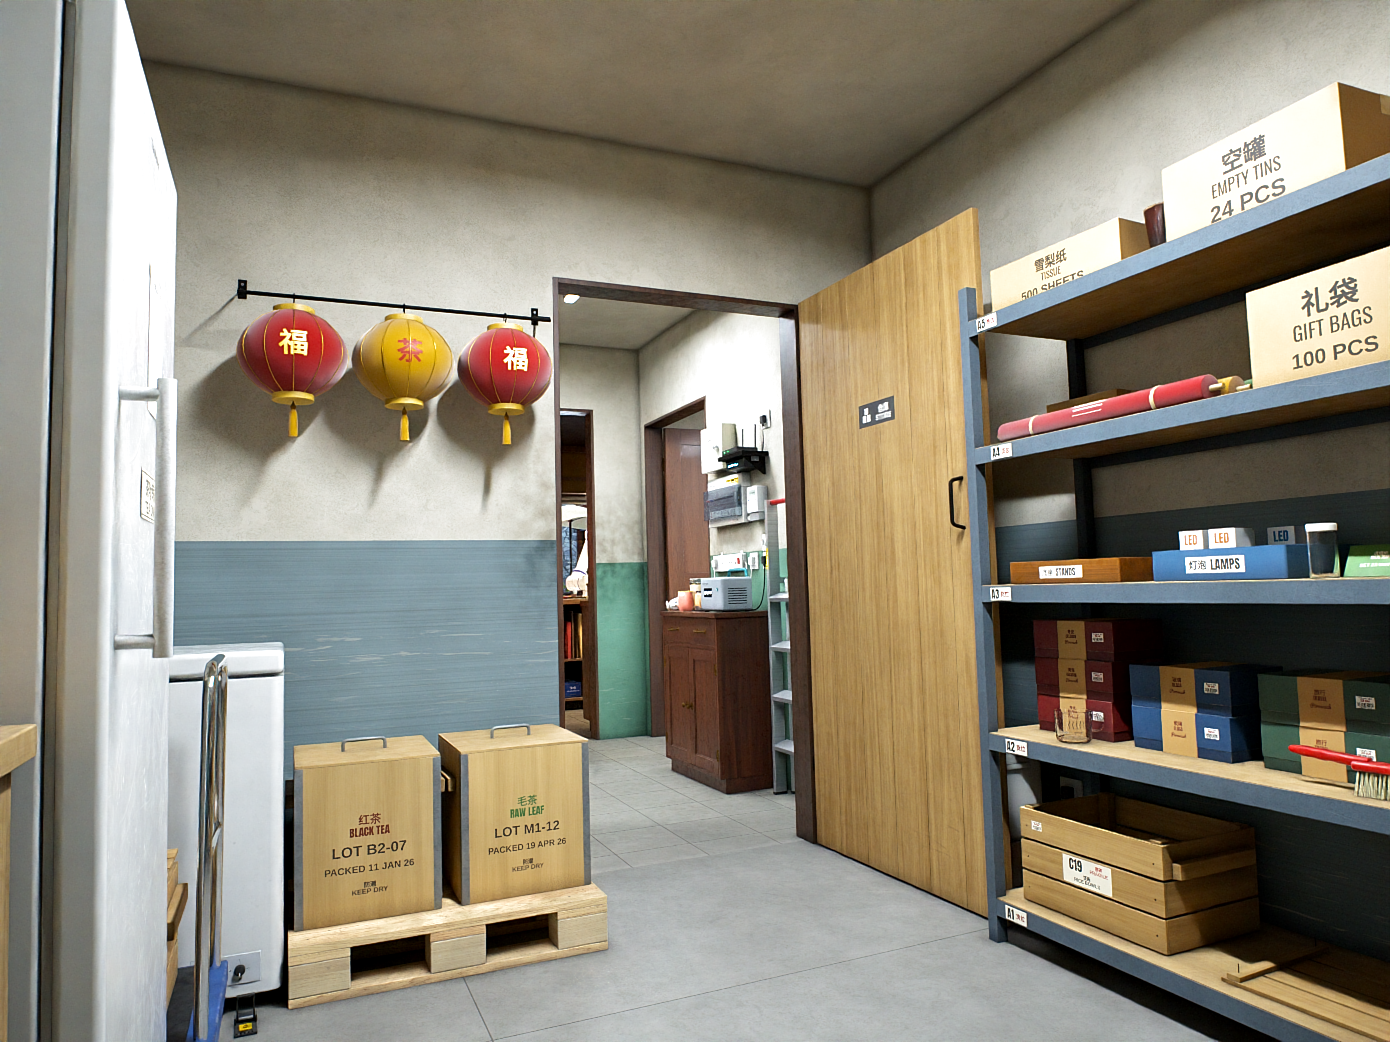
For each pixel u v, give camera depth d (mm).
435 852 2411
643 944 2501
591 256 3248
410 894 2378
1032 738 2367
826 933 2544
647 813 3959
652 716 5978
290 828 2715
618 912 2755
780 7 2562
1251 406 1800
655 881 3038
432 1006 2154
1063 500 2814
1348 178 1632
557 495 3126
